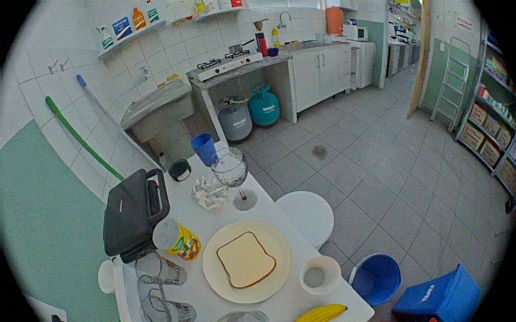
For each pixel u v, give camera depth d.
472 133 0.722
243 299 0.246
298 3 1.545
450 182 0.797
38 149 0.179
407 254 0.647
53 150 0.256
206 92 1.173
